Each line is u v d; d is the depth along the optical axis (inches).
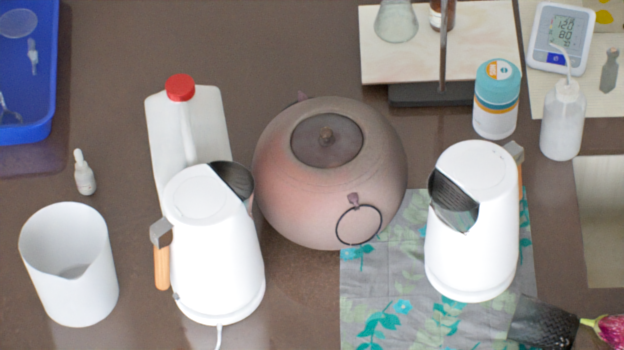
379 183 95.86
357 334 96.43
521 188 96.48
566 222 101.30
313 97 101.44
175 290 96.39
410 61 109.54
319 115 98.57
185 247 91.18
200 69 111.47
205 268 92.29
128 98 109.98
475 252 93.11
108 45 113.42
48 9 115.97
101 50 113.13
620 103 107.67
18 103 110.00
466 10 112.54
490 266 94.47
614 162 106.61
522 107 107.83
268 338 96.58
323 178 95.12
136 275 100.09
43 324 97.94
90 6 116.12
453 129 106.82
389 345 95.81
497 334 95.94
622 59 110.32
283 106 108.85
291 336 96.60
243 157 106.04
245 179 93.06
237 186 93.93
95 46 113.42
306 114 98.45
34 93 110.54
